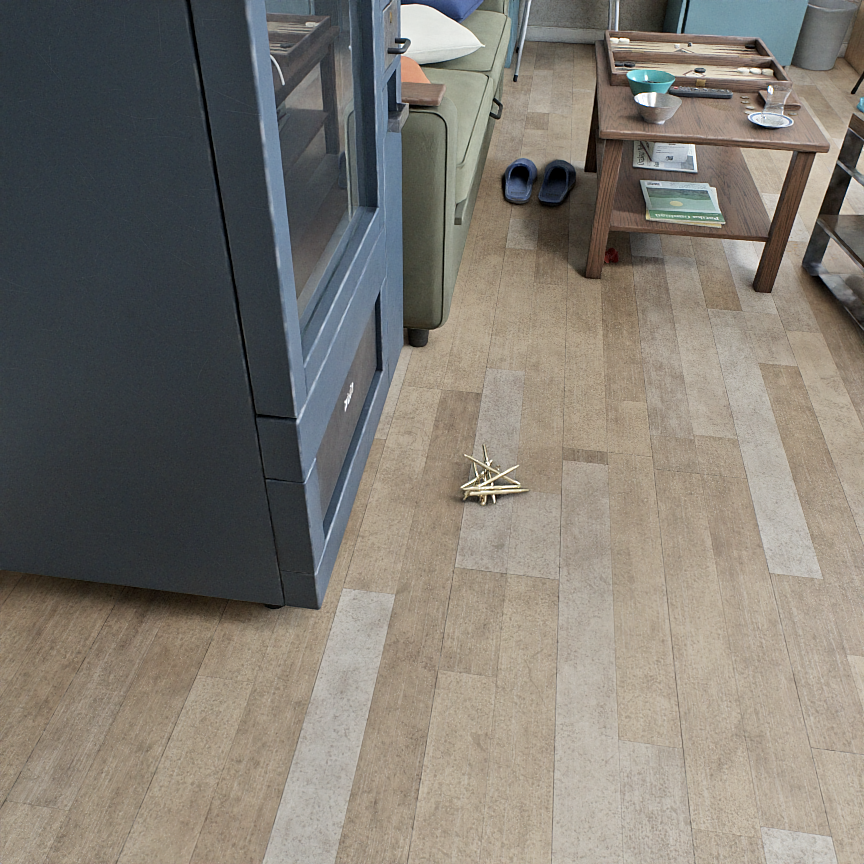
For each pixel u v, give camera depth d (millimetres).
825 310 2180
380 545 1494
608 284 2273
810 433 1769
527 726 1215
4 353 1045
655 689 1268
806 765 1174
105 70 791
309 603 1292
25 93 817
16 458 1171
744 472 1667
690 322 2121
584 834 1092
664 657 1314
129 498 1192
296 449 1079
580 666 1298
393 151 1522
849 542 1518
